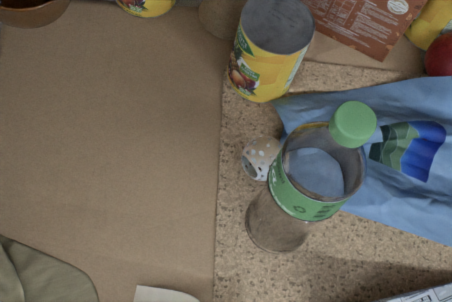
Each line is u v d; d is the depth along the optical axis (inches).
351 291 22.80
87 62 25.41
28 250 21.76
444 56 25.42
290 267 22.85
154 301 21.66
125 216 22.89
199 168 24.14
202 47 26.54
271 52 21.96
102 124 24.33
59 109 24.34
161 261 22.38
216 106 25.42
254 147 22.29
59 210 22.62
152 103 25.05
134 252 22.37
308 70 26.68
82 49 25.64
